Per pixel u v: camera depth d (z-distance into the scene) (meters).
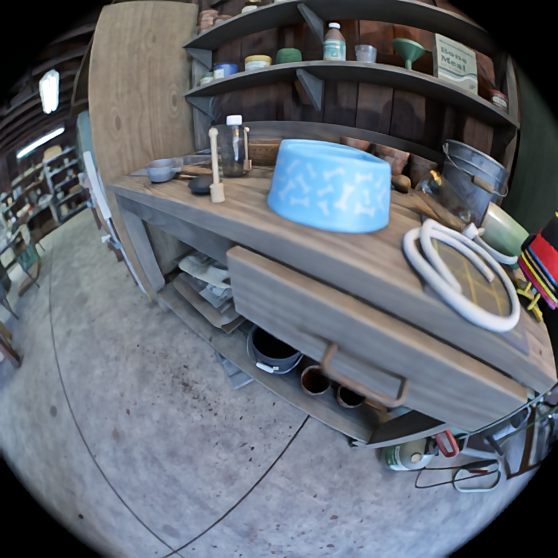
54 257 1.705
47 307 1.068
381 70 0.261
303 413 0.773
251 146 0.465
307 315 0.221
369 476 0.509
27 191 1.650
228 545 0.257
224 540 0.279
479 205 0.277
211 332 0.878
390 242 0.208
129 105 0.532
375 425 0.559
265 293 0.247
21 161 1.130
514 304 0.113
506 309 0.120
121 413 0.663
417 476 0.438
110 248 1.729
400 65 0.303
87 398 0.656
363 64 0.270
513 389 0.081
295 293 0.213
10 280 1.233
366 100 0.498
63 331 0.936
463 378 0.124
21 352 0.638
